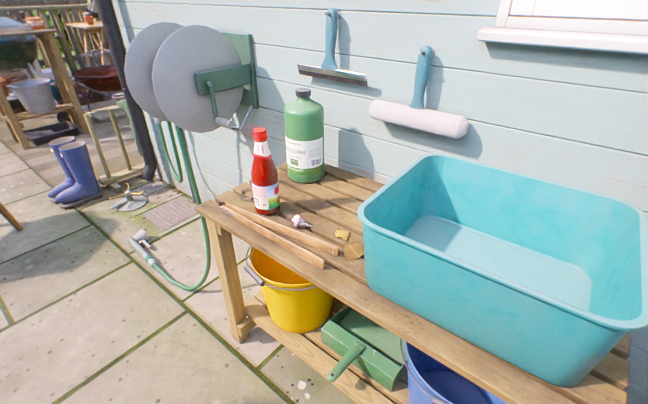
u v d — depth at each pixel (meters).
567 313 0.444
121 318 1.301
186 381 1.091
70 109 2.862
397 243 0.572
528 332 0.496
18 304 1.362
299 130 0.966
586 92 0.671
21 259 1.588
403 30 0.849
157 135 2.005
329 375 0.896
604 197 0.658
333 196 0.993
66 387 1.077
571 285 0.687
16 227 1.756
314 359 1.024
